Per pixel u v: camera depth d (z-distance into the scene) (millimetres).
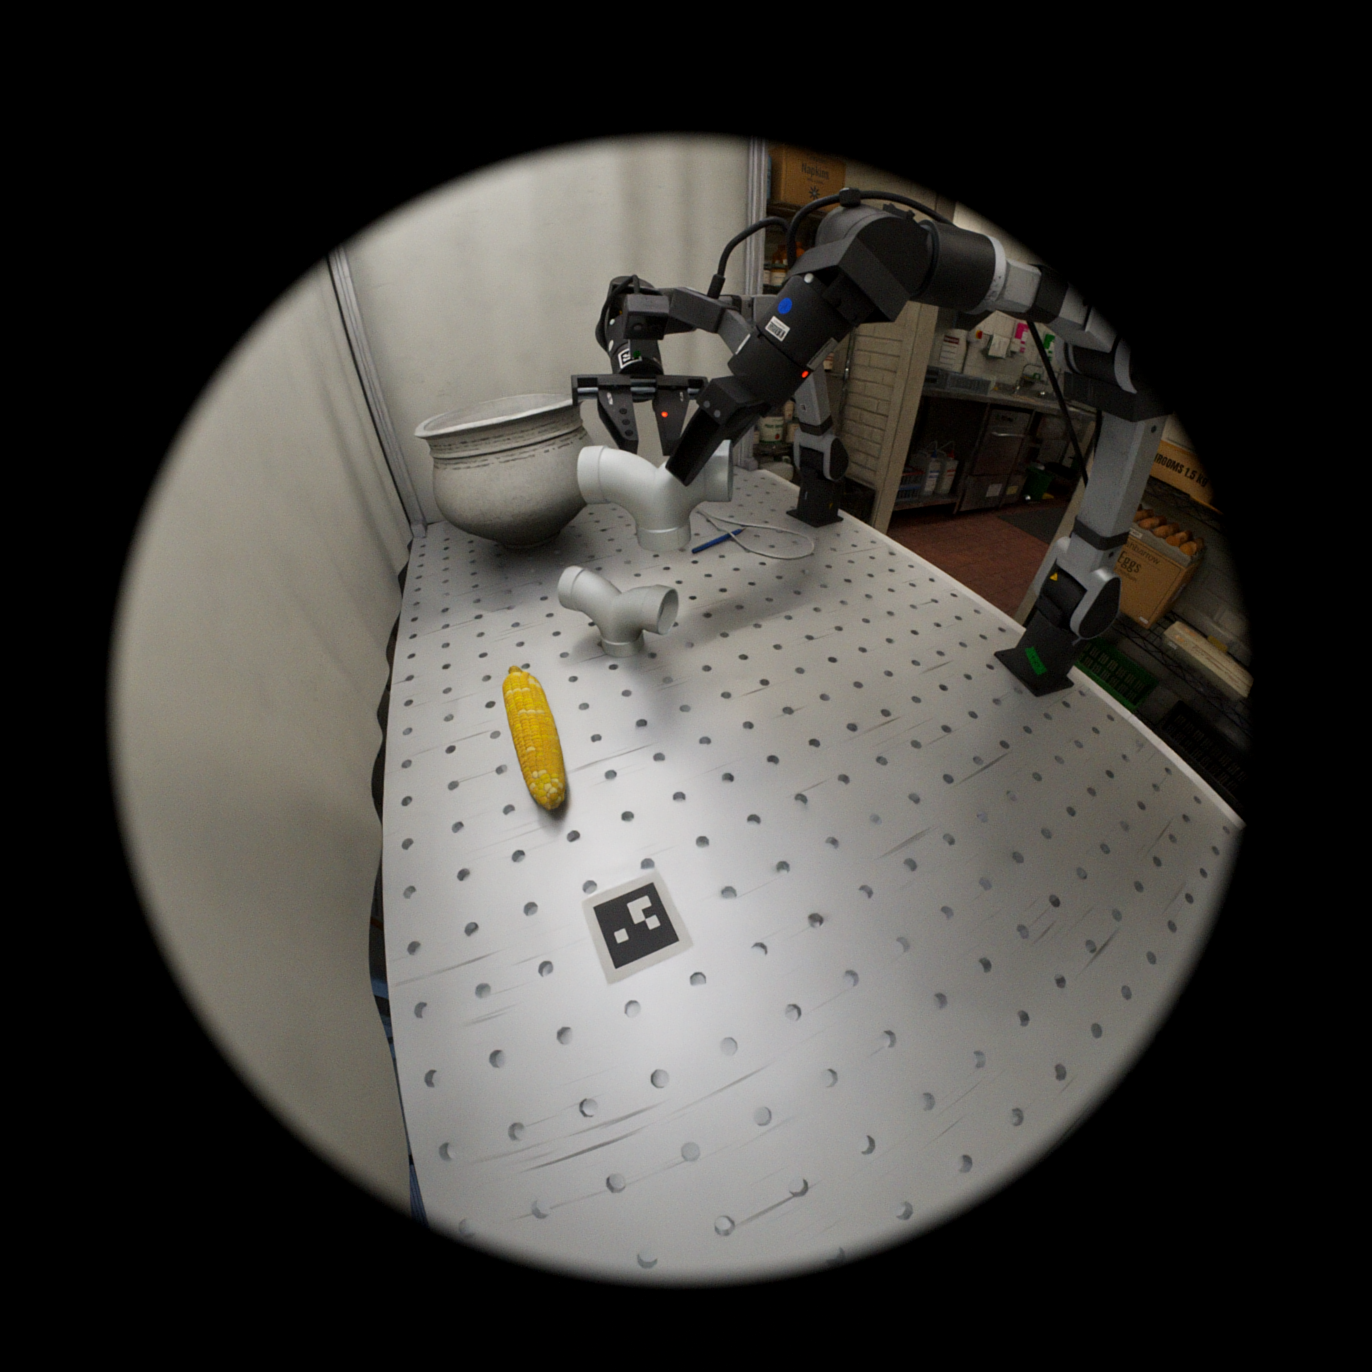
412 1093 227
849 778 411
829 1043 256
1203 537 914
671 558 725
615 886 342
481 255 589
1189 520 939
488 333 697
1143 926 280
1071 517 1314
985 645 558
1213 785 864
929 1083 230
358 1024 230
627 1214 186
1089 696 486
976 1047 242
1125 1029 227
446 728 463
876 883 337
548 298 689
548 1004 278
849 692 494
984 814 378
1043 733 443
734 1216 185
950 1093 224
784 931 314
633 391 408
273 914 206
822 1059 250
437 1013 267
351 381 590
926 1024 258
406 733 467
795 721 464
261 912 197
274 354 318
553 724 427
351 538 504
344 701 388
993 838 358
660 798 401
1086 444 4252
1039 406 2434
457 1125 216
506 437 565
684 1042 261
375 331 602
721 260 252
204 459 210
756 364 274
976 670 521
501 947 305
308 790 275
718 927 318
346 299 522
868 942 304
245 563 261
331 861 284
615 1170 205
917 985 278
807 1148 211
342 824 309
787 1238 173
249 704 229
